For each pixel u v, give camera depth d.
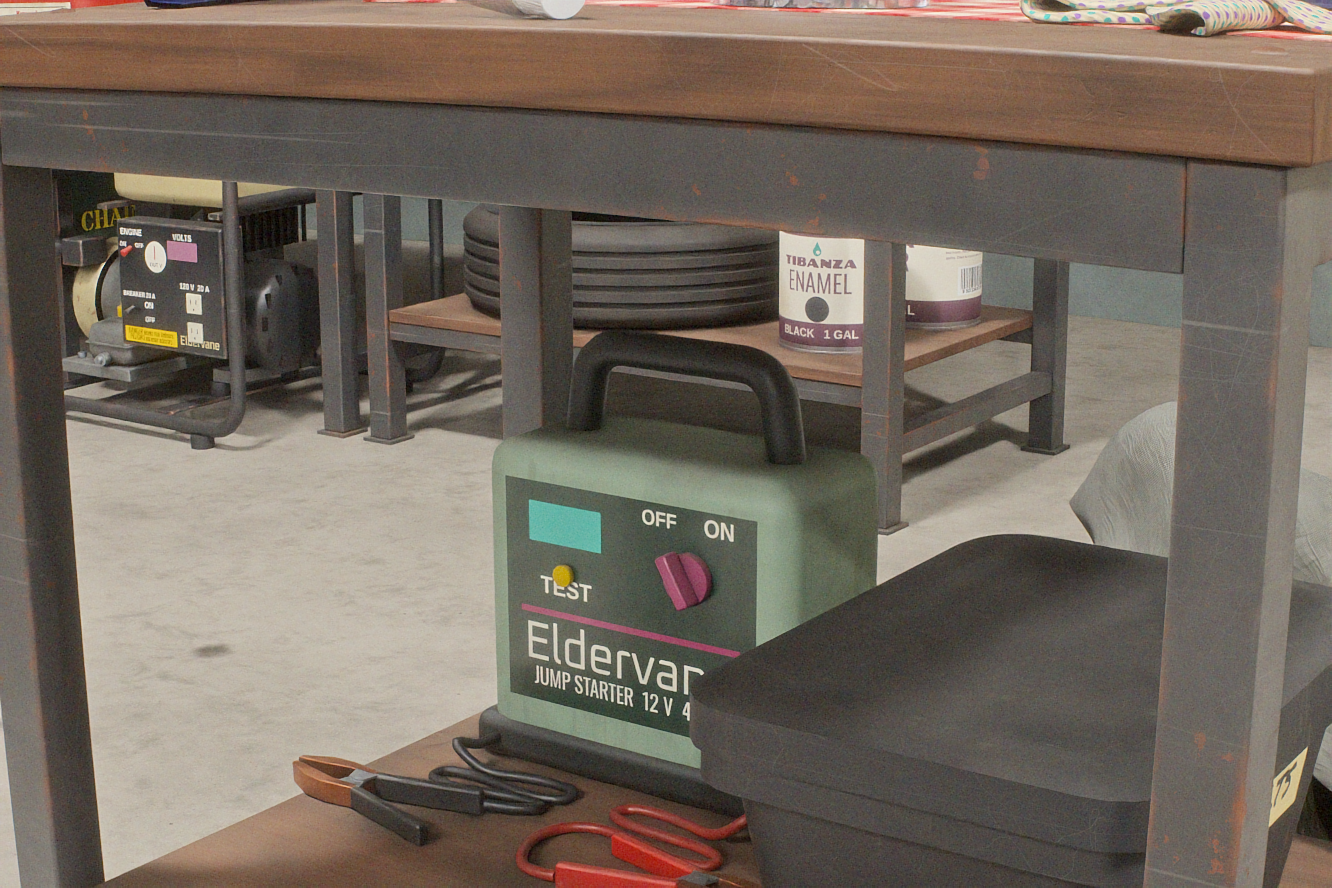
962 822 1.124
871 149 0.963
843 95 0.955
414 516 3.157
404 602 2.776
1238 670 0.908
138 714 2.397
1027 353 4.219
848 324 3.132
